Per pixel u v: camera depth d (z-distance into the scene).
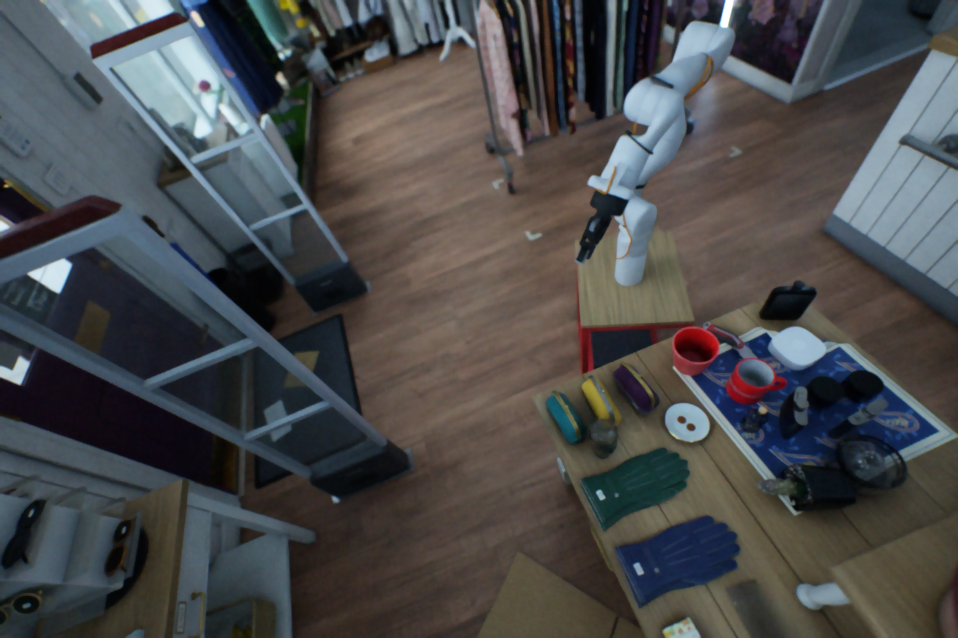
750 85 3.001
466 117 3.642
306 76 4.530
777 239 2.196
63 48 2.128
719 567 0.844
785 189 2.377
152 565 1.105
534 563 1.590
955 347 1.703
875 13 3.163
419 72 4.395
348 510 1.879
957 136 1.503
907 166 1.693
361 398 2.209
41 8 2.089
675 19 3.446
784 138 2.614
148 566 1.106
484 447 1.905
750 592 0.818
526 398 1.998
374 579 1.692
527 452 1.848
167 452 1.736
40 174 1.683
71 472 1.338
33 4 2.046
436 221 2.915
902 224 1.798
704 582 0.834
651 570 0.860
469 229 2.789
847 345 1.047
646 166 1.122
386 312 2.524
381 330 2.451
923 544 0.616
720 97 2.999
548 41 2.260
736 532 0.879
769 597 0.808
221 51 3.219
